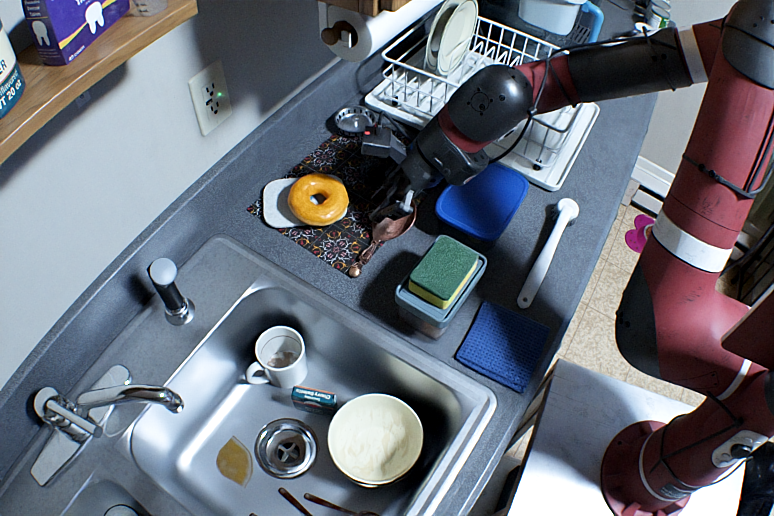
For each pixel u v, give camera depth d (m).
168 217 0.801
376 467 0.819
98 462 0.661
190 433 0.852
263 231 0.912
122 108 0.629
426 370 0.770
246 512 0.799
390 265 0.878
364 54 0.664
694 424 0.626
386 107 1.098
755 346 0.465
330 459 0.863
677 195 0.522
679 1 1.443
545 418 0.862
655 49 0.611
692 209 0.501
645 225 2.130
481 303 0.840
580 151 1.056
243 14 0.737
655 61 0.616
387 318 0.821
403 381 0.825
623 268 2.000
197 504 0.746
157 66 0.646
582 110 1.084
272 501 0.814
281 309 0.890
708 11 1.390
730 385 0.538
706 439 0.563
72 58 0.408
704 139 0.479
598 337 1.821
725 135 0.455
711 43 0.551
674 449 0.646
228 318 0.819
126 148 0.672
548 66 0.705
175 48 0.657
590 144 1.071
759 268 1.740
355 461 0.819
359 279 0.861
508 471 1.404
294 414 0.907
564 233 0.927
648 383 1.713
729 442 0.533
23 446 0.658
